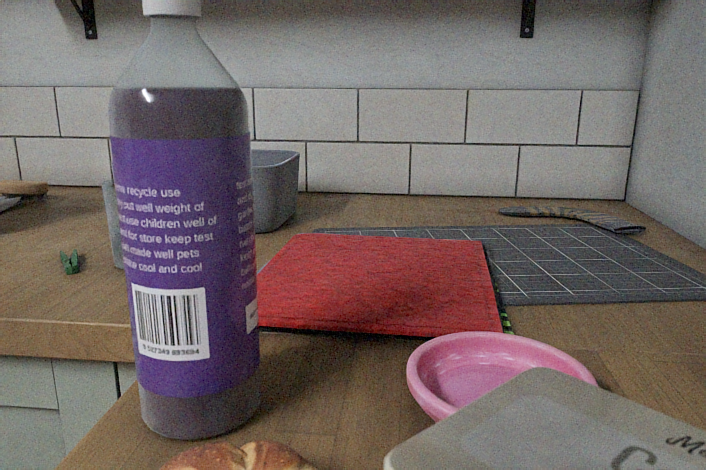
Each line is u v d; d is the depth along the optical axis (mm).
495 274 635
